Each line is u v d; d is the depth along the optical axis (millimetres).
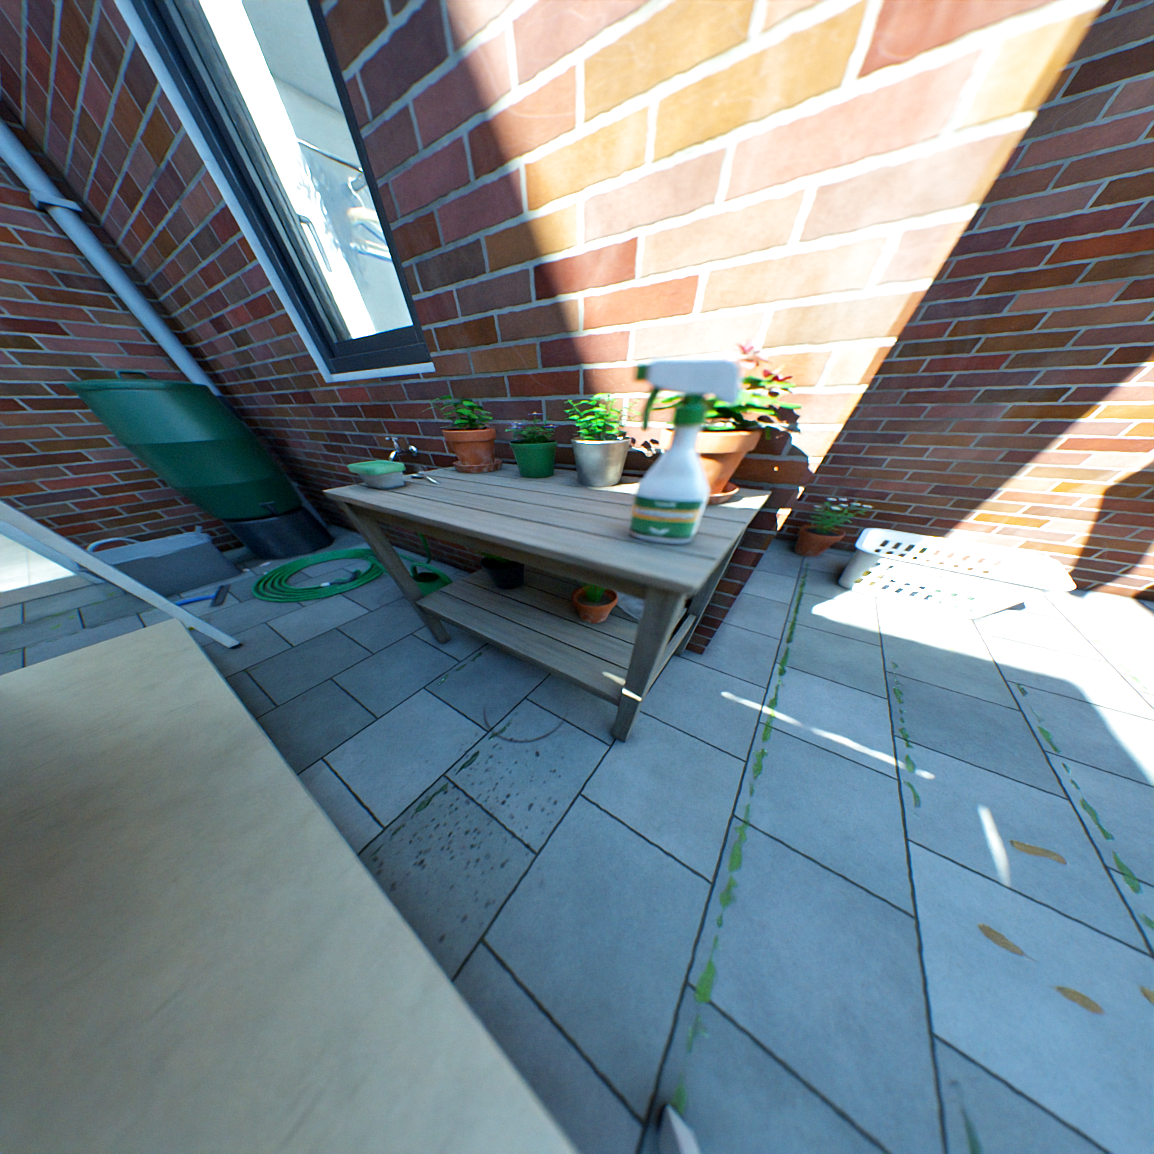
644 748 775
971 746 762
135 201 985
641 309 510
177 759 586
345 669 1029
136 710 683
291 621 1266
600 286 517
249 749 600
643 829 630
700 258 437
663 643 405
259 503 1568
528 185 479
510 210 511
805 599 1324
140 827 491
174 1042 324
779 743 779
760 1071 402
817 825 629
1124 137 762
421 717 866
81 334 1260
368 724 850
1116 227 833
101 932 393
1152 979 457
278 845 467
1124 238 837
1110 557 1235
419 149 519
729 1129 370
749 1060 408
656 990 458
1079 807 647
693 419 276
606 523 446
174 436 1270
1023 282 950
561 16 364
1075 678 934
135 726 649
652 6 332
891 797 670
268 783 545
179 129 729
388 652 1095
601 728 825
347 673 1014
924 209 330
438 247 608
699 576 309
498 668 1019
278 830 484
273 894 420
